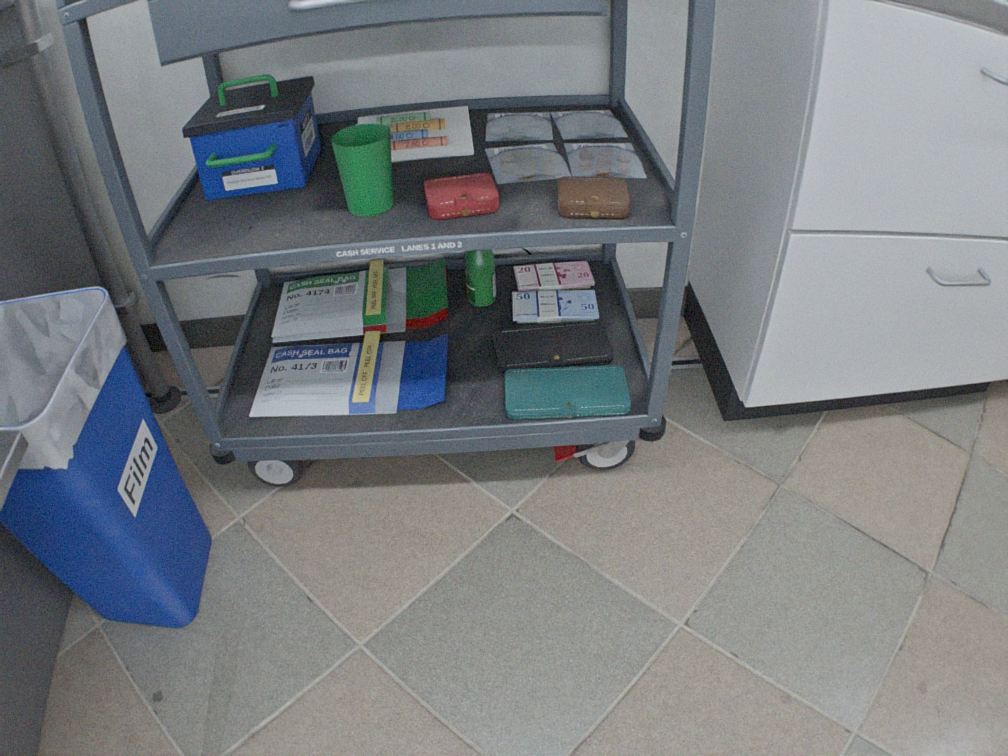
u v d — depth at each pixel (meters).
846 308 0.947
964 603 0.857
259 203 0.862
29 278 0.901
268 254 0.767
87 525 0.694
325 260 0.779
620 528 1.048
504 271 1.274
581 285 1.215
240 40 0.576
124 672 0.850
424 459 1.172
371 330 1.153
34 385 0.830
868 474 1.083
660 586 0.964
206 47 0.575
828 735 0.745
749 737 0.765
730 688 0.826
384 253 0.777
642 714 0.812
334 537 1.054
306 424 1.003
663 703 0.821
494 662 0.887
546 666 0.879
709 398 1.249
